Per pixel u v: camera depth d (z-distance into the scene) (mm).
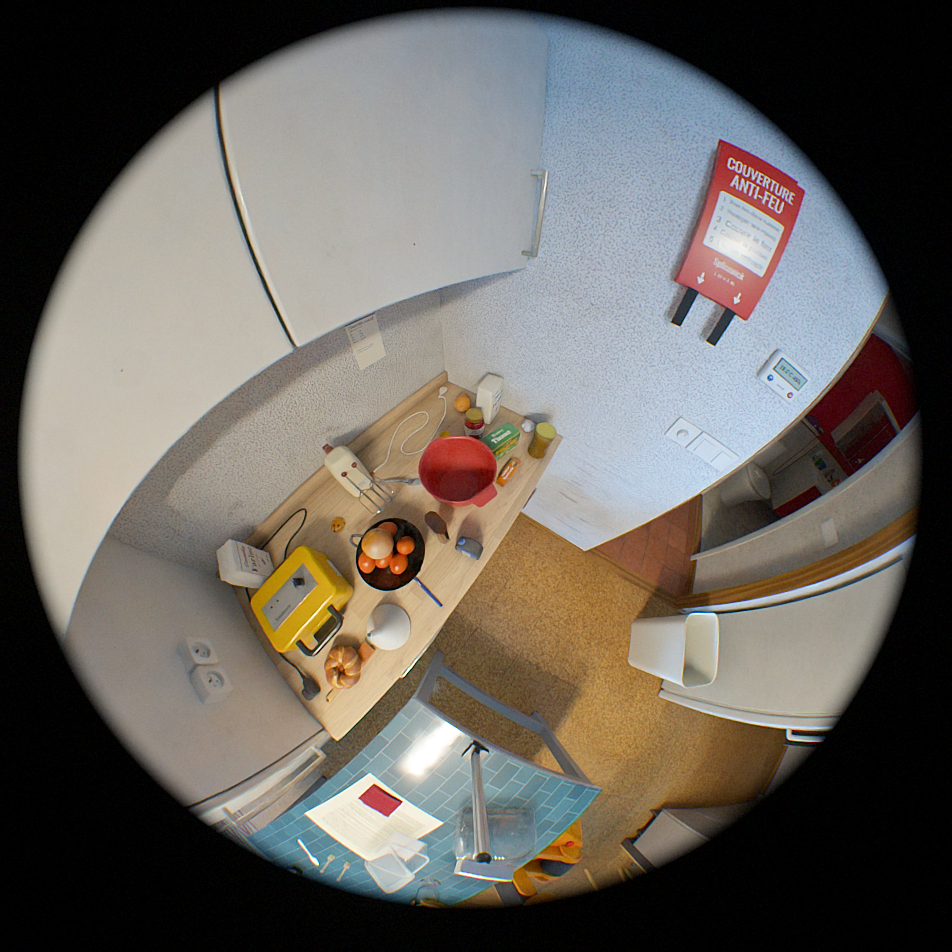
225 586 413
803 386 173
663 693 689
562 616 1131
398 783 256
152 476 215
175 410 106
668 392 455
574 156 205
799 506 875
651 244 267
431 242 237
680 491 599
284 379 427
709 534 1350
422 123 97
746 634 481
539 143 203
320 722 273
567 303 477
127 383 57
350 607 462
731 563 852
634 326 413
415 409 882
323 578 412
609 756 541
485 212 262
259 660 314
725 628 630
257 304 131
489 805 213
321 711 292
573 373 610
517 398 823
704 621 695
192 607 252
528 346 640
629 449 650
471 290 607
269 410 429
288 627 337
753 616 503
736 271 170
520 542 1421
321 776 415
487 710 820
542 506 1261
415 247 225
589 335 502
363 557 469
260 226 90
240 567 367
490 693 882
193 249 58
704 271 214
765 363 237
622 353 477
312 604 376
